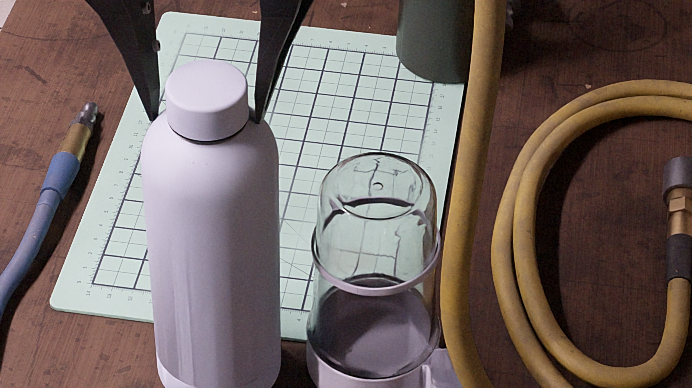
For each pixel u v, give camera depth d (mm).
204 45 1234
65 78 1209
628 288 1067
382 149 1155
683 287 1050
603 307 1055
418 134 1167
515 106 1195
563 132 1145
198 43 1236
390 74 1214
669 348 1012
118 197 1115
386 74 1214
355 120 1176
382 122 1175
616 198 1128
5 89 1199
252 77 1209
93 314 1041
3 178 1131
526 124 1181
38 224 1077
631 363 1021
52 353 1019
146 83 883
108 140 1161
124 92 1199
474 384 863
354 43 1239
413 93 1199
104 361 1015
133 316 1038
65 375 1006
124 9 866
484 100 773
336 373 973
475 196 800
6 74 1211
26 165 1141
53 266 1072
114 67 1219
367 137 1163
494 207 1119
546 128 1157
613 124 1183
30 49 1232
